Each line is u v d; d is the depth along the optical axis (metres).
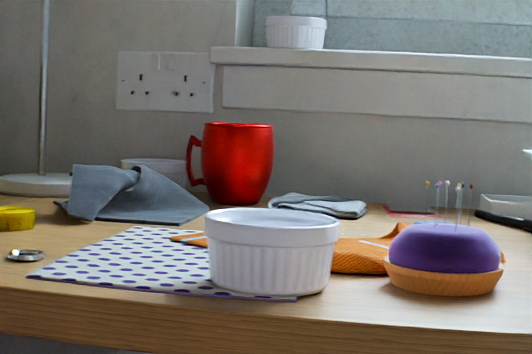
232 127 0.930
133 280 0.514
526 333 0.426
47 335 0.479
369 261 0.569
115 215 0.795
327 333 0.445
